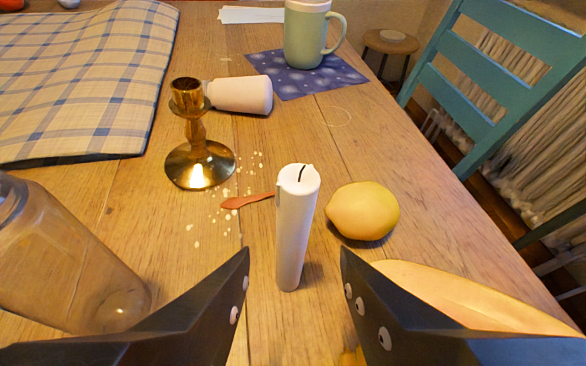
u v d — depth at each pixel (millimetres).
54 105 354
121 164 321
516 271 257
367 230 235
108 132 331
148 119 367
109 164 320
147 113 373
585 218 829
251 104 373
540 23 544
